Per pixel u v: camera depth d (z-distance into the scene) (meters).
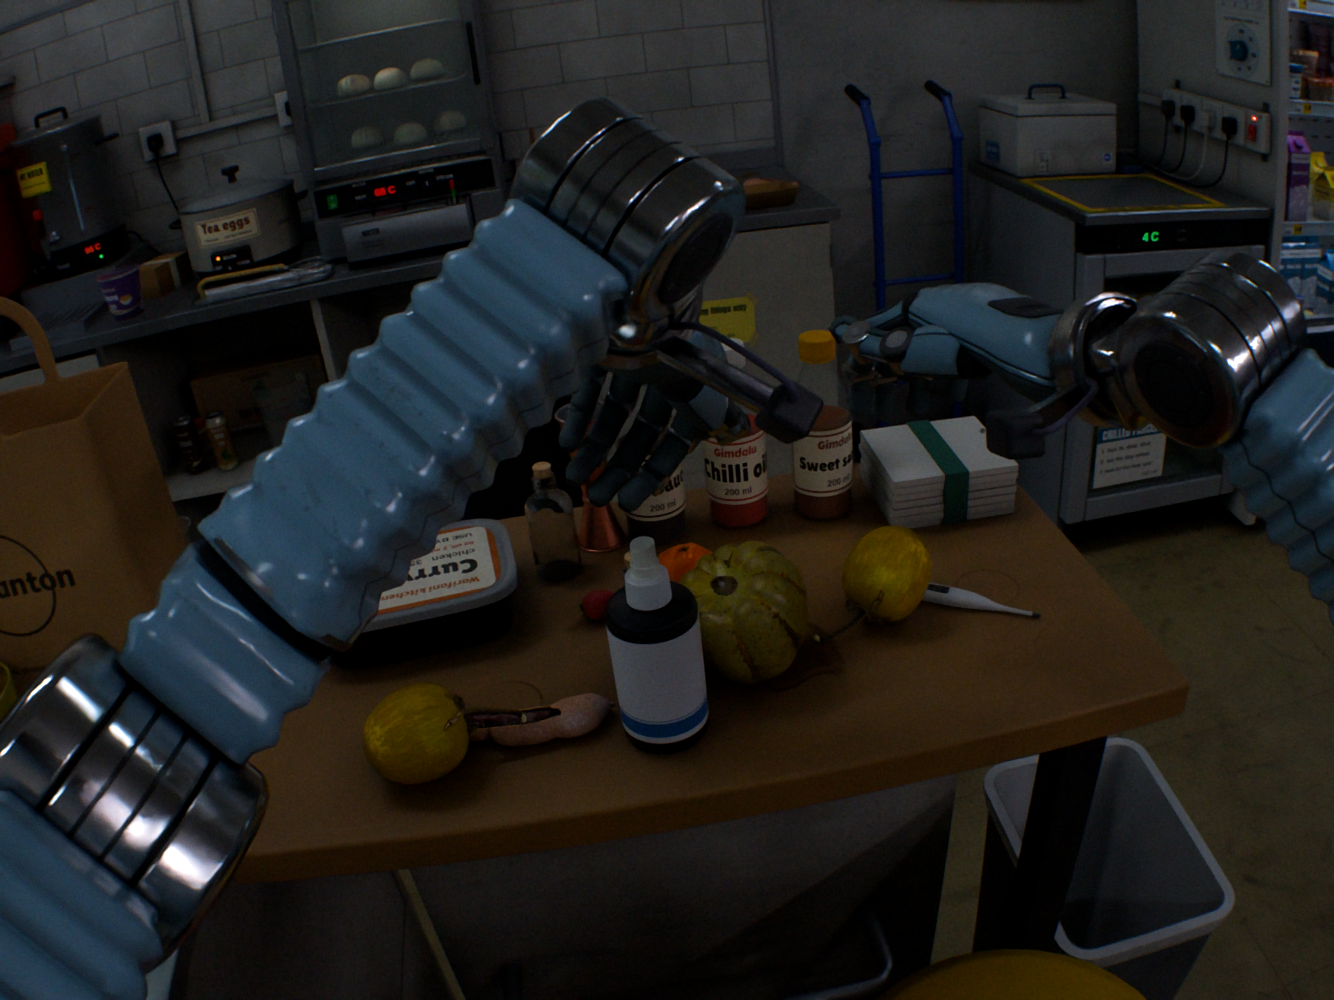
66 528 0.682
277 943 0.730
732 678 0.691
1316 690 1.801
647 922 1.243
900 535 0.733
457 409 0.333
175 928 0.274
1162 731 1.797
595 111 0.352
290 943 0.759
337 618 0.331
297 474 0.329
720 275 2.038
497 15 2.172
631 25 2.223
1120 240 1.943
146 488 0.752
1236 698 1.833
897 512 0.857
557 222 0.355
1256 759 1.679
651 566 0.614
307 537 0.326
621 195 0.342
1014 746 0.647
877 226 2.305
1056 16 2.302
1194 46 2.063
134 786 0.277
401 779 0.637
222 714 0.309
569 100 2.297
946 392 0.642
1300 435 0.343
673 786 0.636
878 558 0.725
